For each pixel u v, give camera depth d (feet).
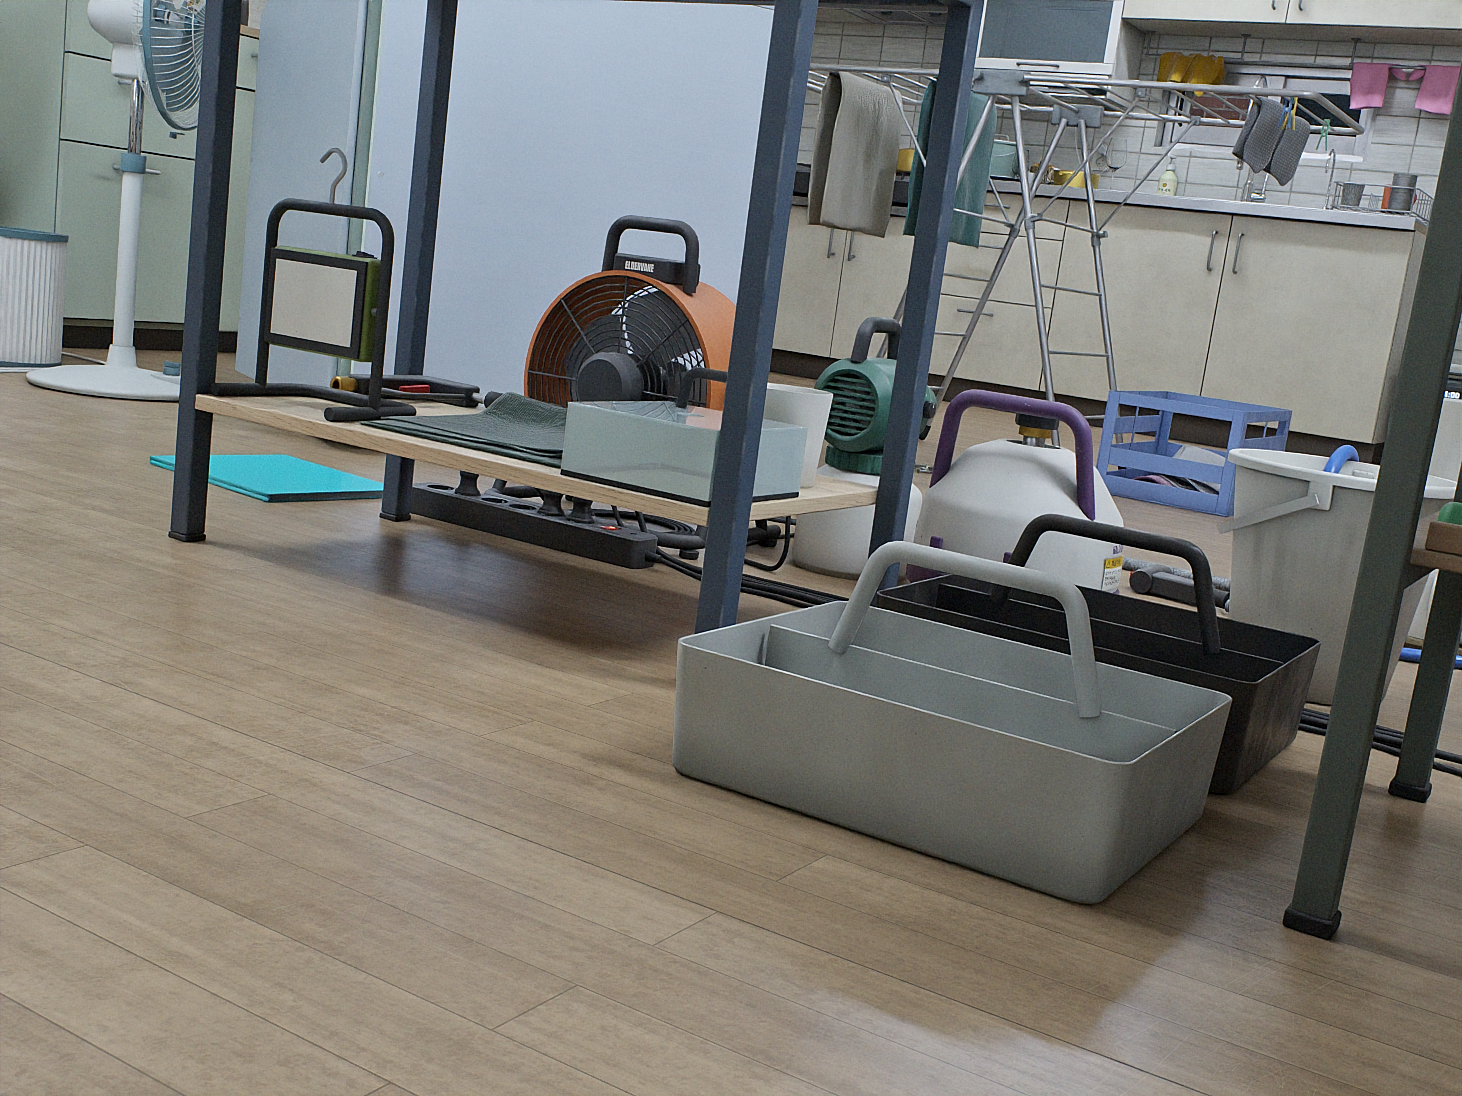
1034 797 3.675
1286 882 4.005
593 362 7.513
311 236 9.406
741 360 4.857
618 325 7.983
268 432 9.595
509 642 5.370
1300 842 4.339
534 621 5.712
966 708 4.268
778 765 4.040
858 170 13.569
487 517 7.283
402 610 5.619
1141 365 18.820
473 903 3.243
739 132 9.942
